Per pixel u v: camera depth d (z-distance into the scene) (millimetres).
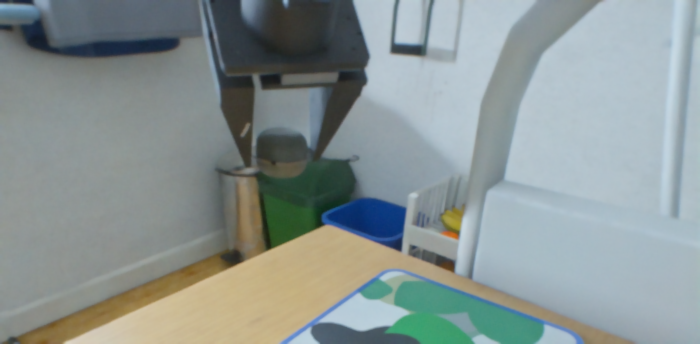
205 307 318
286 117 1719
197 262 1940
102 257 1638
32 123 1313
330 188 1487
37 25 1156
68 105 1358
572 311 304
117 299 1709
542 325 295
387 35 1296
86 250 1584
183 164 1714
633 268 261
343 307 314
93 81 1379
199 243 1914
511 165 1220
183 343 286
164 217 1752
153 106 1540
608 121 1030
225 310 315
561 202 275
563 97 1068
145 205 1673
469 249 349
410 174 1453
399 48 1194
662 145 985
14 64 1231
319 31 278
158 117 1568
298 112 1665
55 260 1522
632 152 1025
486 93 279
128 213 1638
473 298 322
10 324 1495
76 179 1461
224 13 288
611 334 291
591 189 1114
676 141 450
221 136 1781
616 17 946
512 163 1216
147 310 316
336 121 357
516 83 265
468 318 302
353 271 358
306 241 402
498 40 1108
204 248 1945
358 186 1628
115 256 1673
